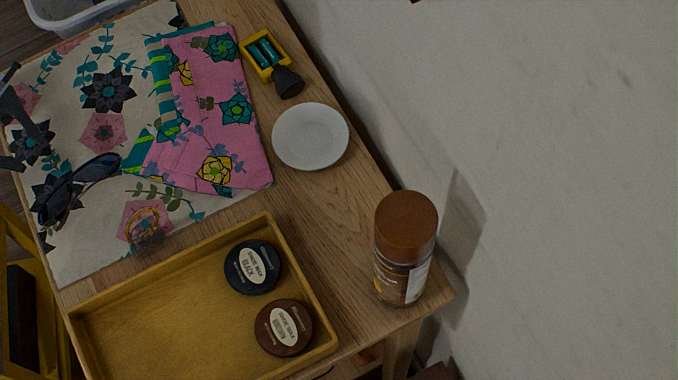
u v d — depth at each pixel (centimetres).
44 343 159.8
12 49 212.6
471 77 62.6
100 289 96.4
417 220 73.4
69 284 96.8
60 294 96.3
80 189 102.5
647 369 55.7
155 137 104.2
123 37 113.2
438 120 75.9
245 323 93.1
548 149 55.2
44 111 108.2
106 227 99.9
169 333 93.0
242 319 93.3
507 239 73.1
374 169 101.8
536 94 52.8
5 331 131.5
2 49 212.9
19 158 105.2
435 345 135.9
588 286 59.6
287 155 101.5
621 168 46.3
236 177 101.0
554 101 50.7
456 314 108.7
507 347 91.0
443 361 135.9
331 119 103.5
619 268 52.9
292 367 87.4
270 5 114.3
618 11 38.7
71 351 174.0
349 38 92.5
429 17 64.8
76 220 100.5
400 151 95.5
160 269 93.5
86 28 192.9
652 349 53.4
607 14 39.8
